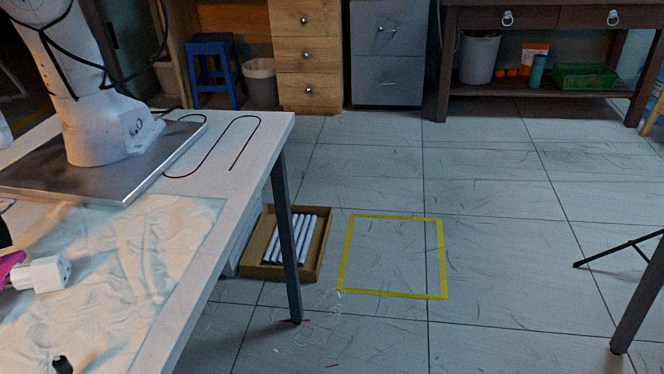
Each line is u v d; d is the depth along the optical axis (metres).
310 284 1.667
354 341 1.451
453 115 2.796
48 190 0.833
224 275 1.723
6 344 0.571
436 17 2.917
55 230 0.762
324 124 2.768
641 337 1.418
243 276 1.715
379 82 2.731
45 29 0.717
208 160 0.938
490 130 2.611
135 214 0.790
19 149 1.016
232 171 0.898
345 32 2.813
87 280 0.660
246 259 1.761
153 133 0.991
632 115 2.520
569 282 1.620
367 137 2.603
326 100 2.787
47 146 0.981
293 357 1.411
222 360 1.414
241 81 3.161
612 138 2.473
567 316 1.497
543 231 1.857
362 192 2.145
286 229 1.274
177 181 0.876
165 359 0.544
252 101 3.017
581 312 1.508
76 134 0.871
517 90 2.651
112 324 0.590
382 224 1.939
